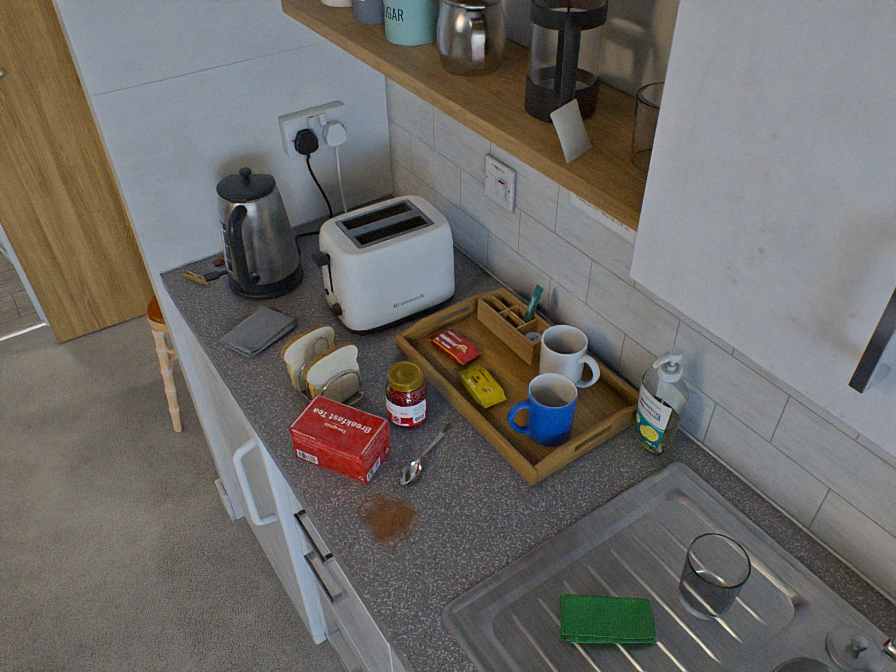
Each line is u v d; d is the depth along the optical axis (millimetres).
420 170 1665
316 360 1204
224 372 1350
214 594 1992
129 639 1899
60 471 2320
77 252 2616
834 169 518
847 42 477
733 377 1087
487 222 1507
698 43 572
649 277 722
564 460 1161
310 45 1503
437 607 995
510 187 1370
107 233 2636
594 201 865
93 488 2267
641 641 946
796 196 551
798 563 1033
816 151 524
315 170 1671
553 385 1200
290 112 1557
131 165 1428
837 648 935
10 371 2672
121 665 1848
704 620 980
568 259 1320
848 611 979
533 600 1005
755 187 579
